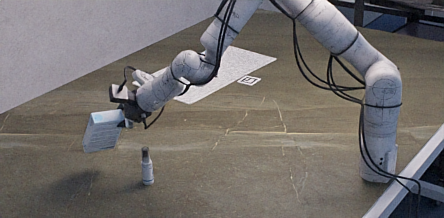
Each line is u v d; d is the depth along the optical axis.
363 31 2.856
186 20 3.597
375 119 1.692
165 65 2.579
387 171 1.752
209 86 2.375
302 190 1.752
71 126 2.133
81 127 2.124
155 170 1.869
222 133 2.056
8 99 2.745
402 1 2.942
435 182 3.399
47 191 1.789
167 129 2.092
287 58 2.603
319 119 2.120
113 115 1.730
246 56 2.627
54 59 2.896
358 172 1.823
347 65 2.518
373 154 1.739
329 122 2.099
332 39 1.622
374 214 1.648
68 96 2.345
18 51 2.727
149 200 1.733
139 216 1.669
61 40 2.902
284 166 1.865
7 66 2.700
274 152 1.938
